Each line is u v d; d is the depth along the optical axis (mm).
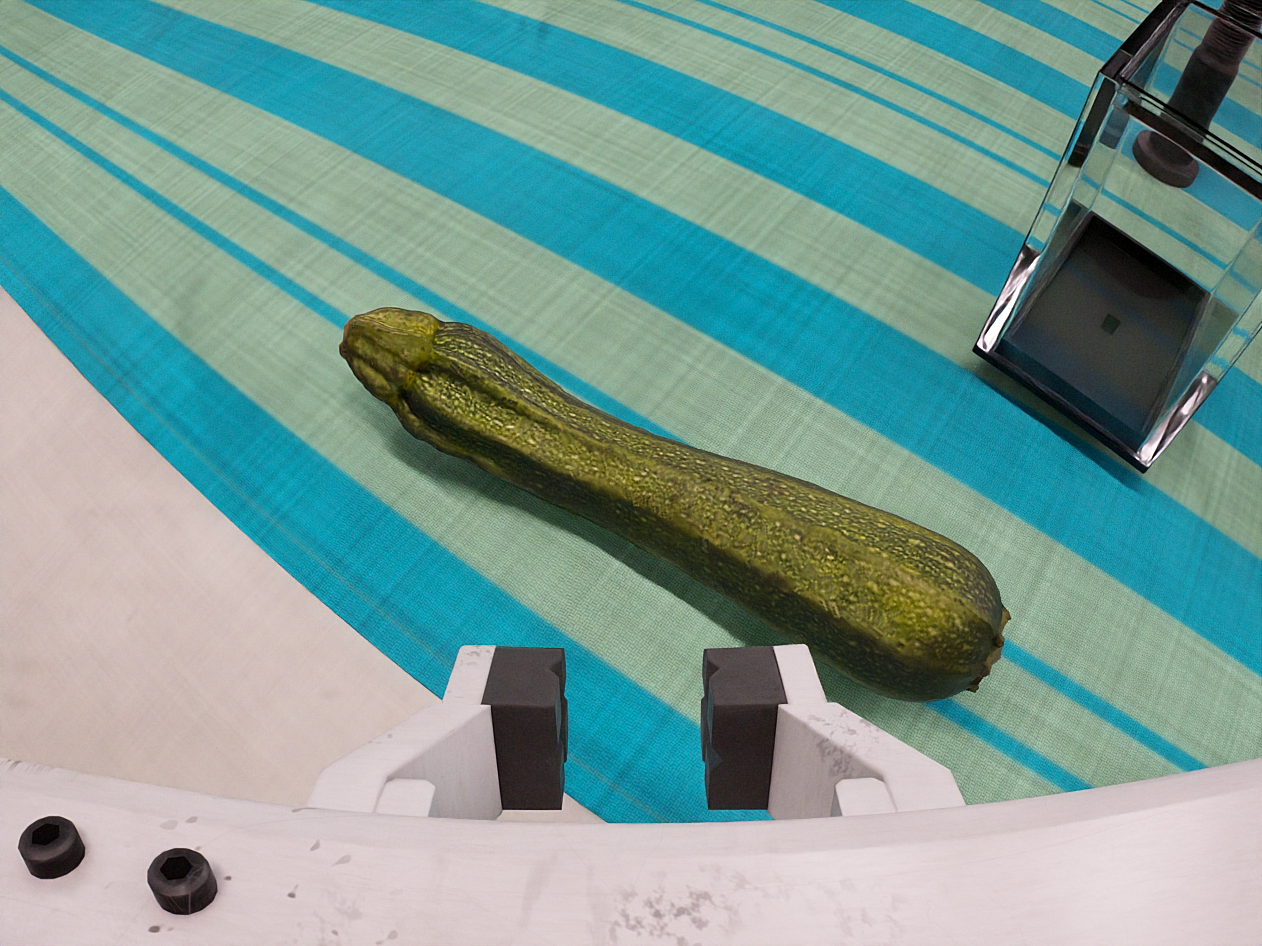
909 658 174
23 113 328
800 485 195
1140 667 206
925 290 270
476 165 295
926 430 242
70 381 246
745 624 211
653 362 251
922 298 268
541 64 329
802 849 70
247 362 249
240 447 233
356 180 291
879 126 315
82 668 198
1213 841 64
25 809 66
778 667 116
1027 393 250
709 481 196
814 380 250
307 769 190
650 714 199
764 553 187
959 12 372
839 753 97
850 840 71
